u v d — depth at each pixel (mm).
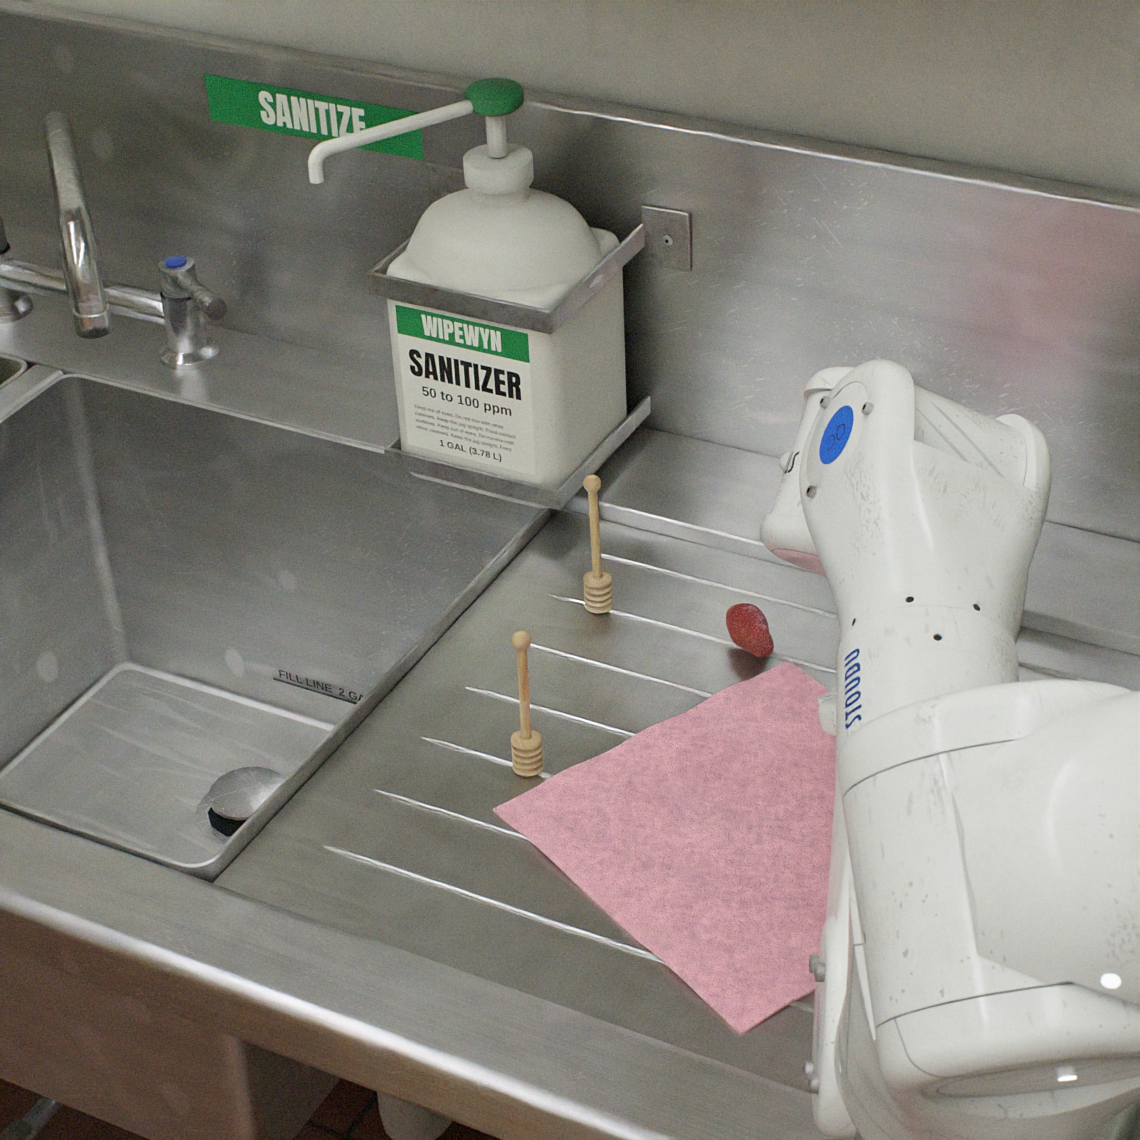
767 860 1408
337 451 1819
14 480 1890
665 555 1688
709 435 1787
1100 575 1622
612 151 1686
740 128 1643
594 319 1675
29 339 1967
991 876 605
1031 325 1601
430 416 1708
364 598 1893
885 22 1557
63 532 1964
